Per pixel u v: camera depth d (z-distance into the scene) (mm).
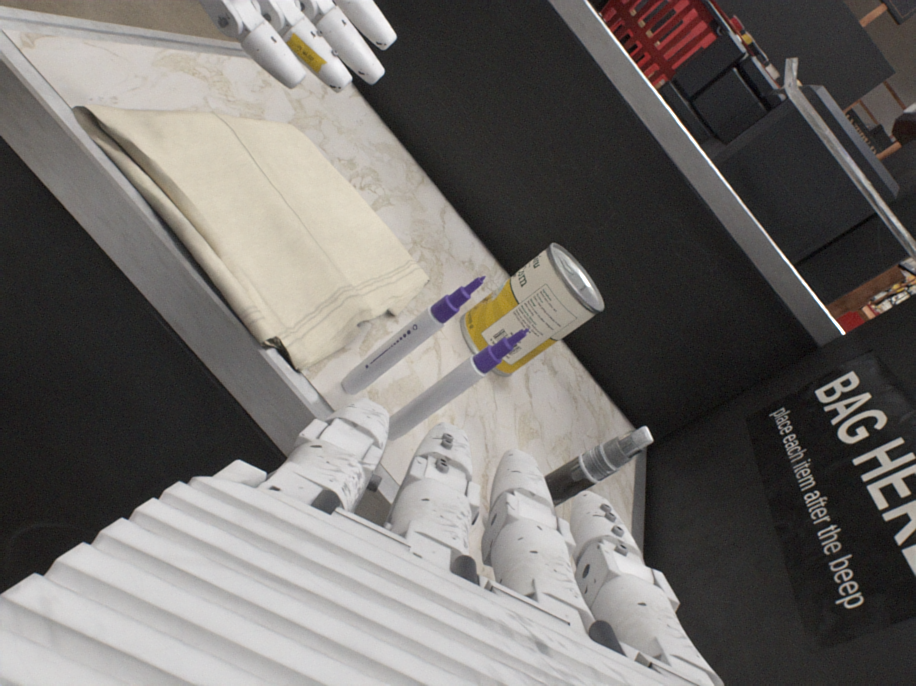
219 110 511
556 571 103
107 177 363
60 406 433
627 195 745
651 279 768
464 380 394
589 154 742
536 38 718
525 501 135
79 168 366
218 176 440
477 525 447
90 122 380
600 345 813
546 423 630
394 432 422
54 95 383
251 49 248
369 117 756
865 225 793
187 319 379
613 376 821
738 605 491
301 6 270
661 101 703
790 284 727
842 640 406
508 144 764
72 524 469
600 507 151
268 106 579
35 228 389
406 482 117
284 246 443
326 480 94
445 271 661
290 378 376
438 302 387
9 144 374
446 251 694
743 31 2860
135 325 392
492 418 553
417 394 486
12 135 371
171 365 394
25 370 431
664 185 730
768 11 2812
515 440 561
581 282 595
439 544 91
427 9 740
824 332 734
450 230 740
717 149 830
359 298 469
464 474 134
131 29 495
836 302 1458
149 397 408
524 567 102
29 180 378
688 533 612
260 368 376
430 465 126
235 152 456
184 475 422
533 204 778
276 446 395
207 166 436
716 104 1054
